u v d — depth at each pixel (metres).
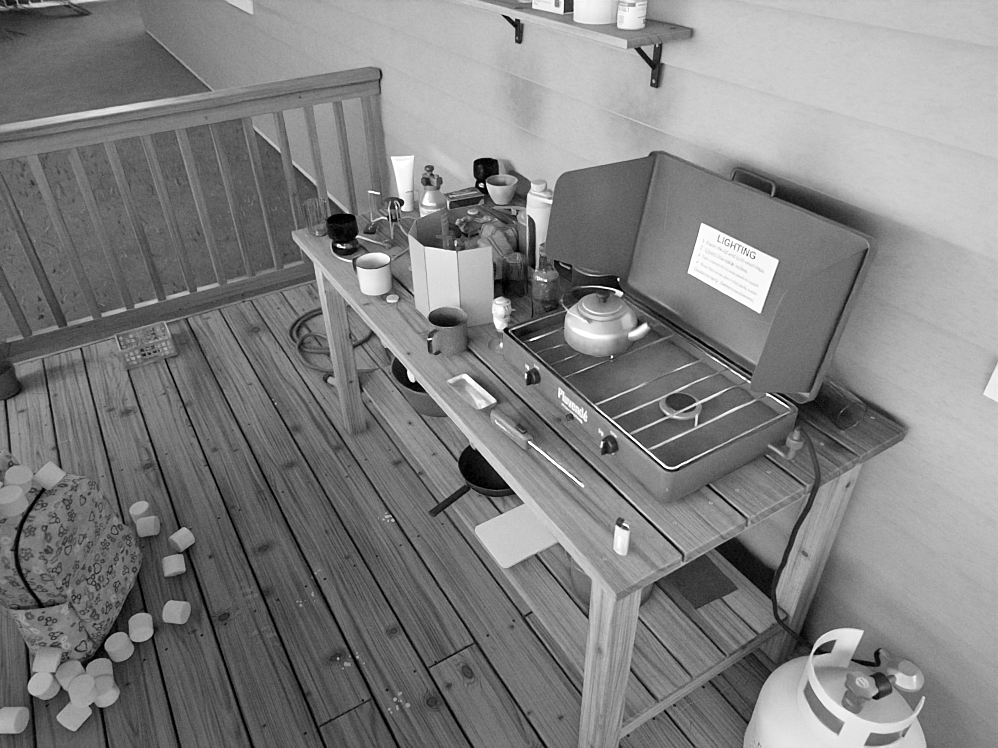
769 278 1.375
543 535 1.930
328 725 1.738
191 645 1.922
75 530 1.819
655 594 1.779
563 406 1.440
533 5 1.809
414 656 1.881
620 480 1.310
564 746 1.684
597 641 1.321
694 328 1.555
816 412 1.452
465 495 2.066
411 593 2.041
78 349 3.095
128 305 3.039
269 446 2.560
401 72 2.935
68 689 1.711
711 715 1.736
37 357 3.054
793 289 1.089
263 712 1.768
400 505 2.315
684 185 1.515
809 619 1.860
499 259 1.933
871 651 1.717
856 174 1.356
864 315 1.444
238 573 2.111
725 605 1.749
